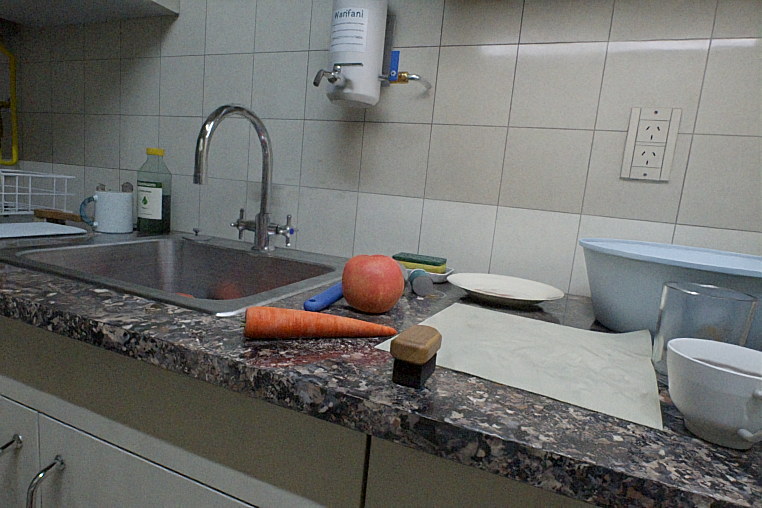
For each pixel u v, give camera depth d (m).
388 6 0.923
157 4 1.078
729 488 0.279
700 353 0.381
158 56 1.180
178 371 0.437
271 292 0.651
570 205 0.830
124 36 1.220
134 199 1.272
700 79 0.731
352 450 0.415
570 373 0.446
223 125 1.121
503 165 0.869
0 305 0.546
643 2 0.750
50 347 0.581
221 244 1.044
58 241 0.908
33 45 1.373
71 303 0.525
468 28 0.866
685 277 0.507
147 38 1.188
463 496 0.377
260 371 0.397
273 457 0.453
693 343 0.381
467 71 0.876
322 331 0.477
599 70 0.787
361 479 0.415
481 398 0.376
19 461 0.641
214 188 1.154
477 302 0.715
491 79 0.860
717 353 0.378
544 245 0.856
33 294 0.545
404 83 0.841
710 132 0.734
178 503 0.517
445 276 0.827
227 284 1.009
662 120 0.754
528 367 0.452
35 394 0.606
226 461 0.480
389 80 0.844
